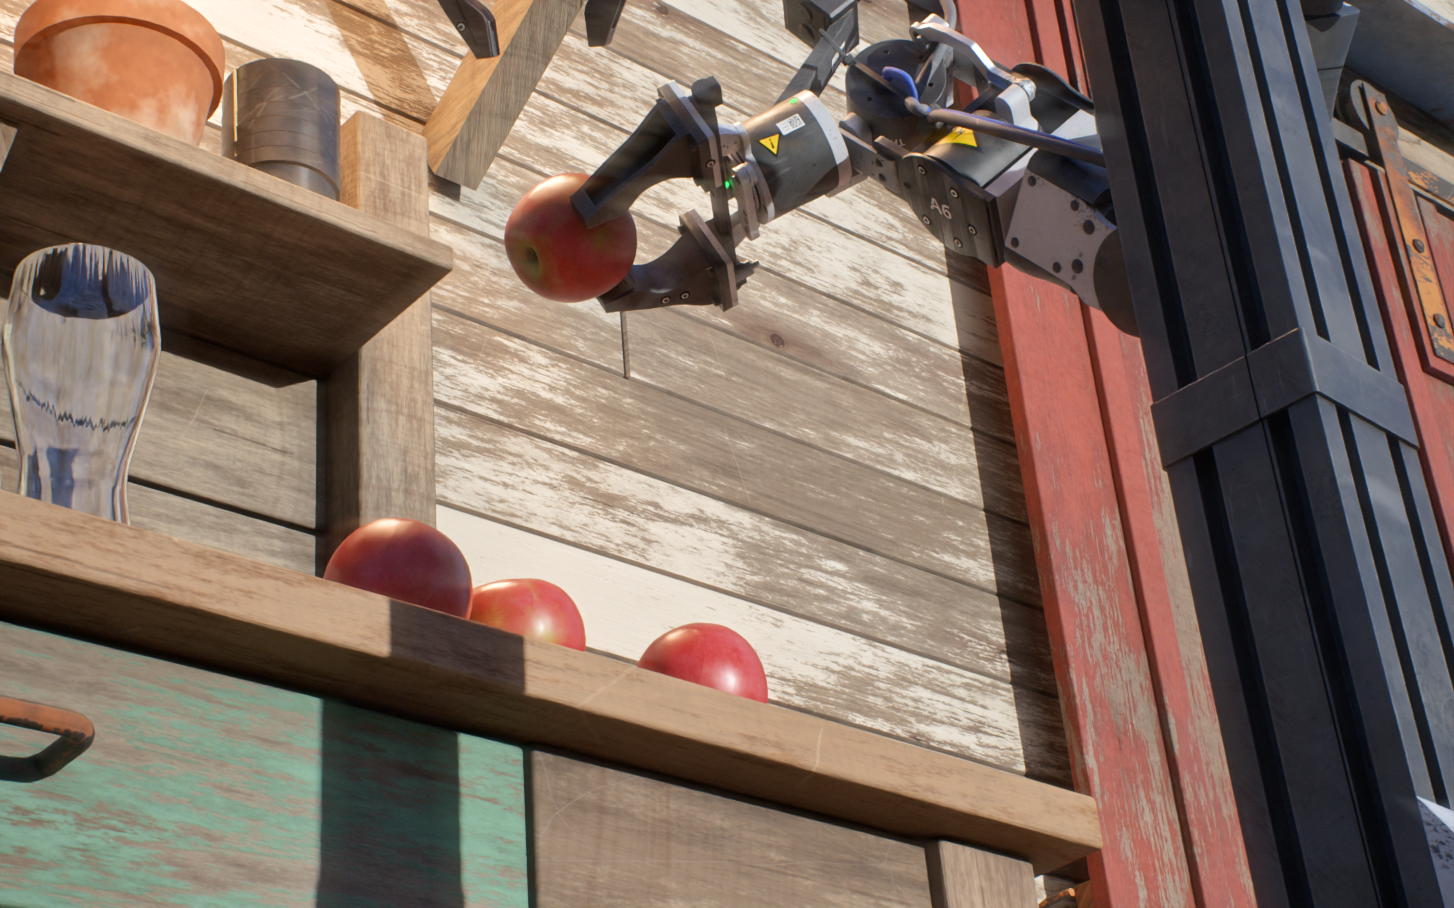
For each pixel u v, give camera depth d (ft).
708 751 3.671
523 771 3.572
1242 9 2.931
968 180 4.141
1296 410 2.598
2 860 2.943
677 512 7.134
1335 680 2.486
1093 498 8.235
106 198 5.528
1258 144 2.762
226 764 3.209
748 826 3.794
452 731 3.487
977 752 7.555
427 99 7.222
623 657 6.722
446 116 7.044
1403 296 10.476
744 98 8.303
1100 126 2.945
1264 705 2.549
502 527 6.636
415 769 3.411
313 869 3.225
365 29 7.180
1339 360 2.655
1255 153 2.752
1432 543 2.633
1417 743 2.404
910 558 7.771
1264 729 2.536
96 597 3.091
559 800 3.560
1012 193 4.121
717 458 7.363
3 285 5.703
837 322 8.081
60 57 5.631
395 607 3.352
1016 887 4.103
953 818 3.986
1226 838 7.861
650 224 7.656
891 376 8.147
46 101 5.269
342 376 6.177
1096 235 3.973
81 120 5.309
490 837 3.445
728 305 4.511
